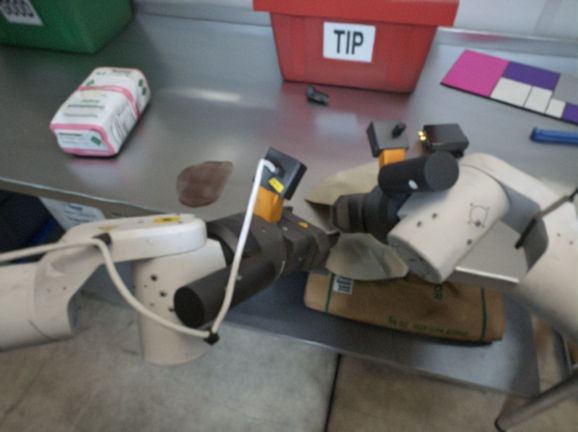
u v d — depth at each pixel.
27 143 0.821
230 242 0.368
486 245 0.631
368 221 0.469
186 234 0.312
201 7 1.151
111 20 1.086
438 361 1.152
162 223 0.321
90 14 1.002
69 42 1.035
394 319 1.154
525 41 0.997
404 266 0.597
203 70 0.993
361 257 0.625
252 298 1.297
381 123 0.481
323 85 0.938
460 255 0.343
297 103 0.893
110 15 1.077
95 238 0.280
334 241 0.531
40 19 0.992
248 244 0.375
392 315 1.157
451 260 0.339
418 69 0.852
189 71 0.991
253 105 0.891
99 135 0.735
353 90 0.921
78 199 0.737
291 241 0.436
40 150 0.806
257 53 1.043
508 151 0.774
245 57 1.030
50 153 0.799
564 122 0.828
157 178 0.746
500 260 0.612
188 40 1.097
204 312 0.284
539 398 1.023
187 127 0.845
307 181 0.732
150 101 0.910
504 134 0.807
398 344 1.187
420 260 0.346
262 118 0.859
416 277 1.225
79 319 0.331
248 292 0.328
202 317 0.286
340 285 1.212
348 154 0.778
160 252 0.305
